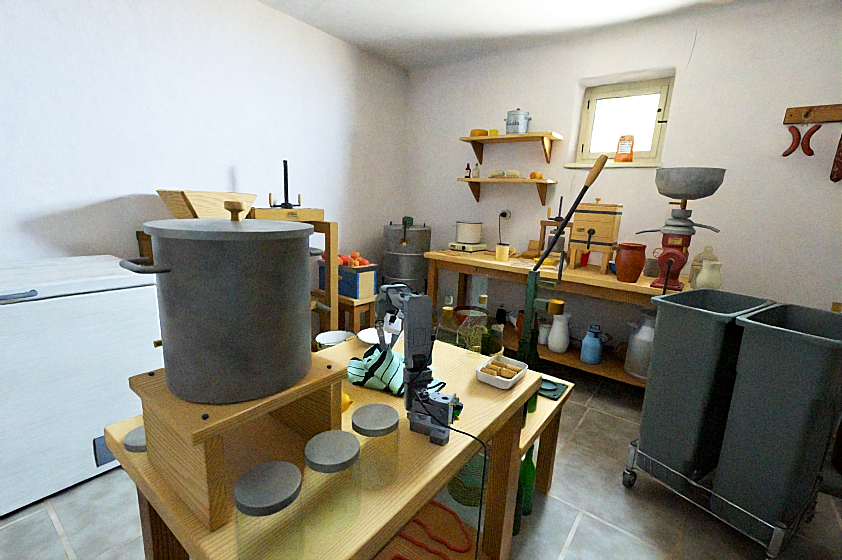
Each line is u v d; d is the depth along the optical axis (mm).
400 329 834
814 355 1166
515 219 3162
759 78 2175
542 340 2768
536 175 2809
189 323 497
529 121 2980
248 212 2355
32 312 1353
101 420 1568
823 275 2134
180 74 2141
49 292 1370
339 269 2915
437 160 3538
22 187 1733
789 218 2182
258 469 474
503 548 1102
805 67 2064
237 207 555
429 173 3612
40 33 1701
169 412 502
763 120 2189
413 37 2826
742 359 1319
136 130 2025
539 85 2897
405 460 661
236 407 520
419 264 3287
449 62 3277
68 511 1451
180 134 2188
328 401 645
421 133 3602
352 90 3102
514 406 886
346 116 3097
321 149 2959
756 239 2279
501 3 2281
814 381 1174
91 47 1837
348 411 801
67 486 1517
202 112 2259
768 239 2247
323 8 2456
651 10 2282
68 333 1440
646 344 2241
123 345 1584
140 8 1958
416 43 2933
